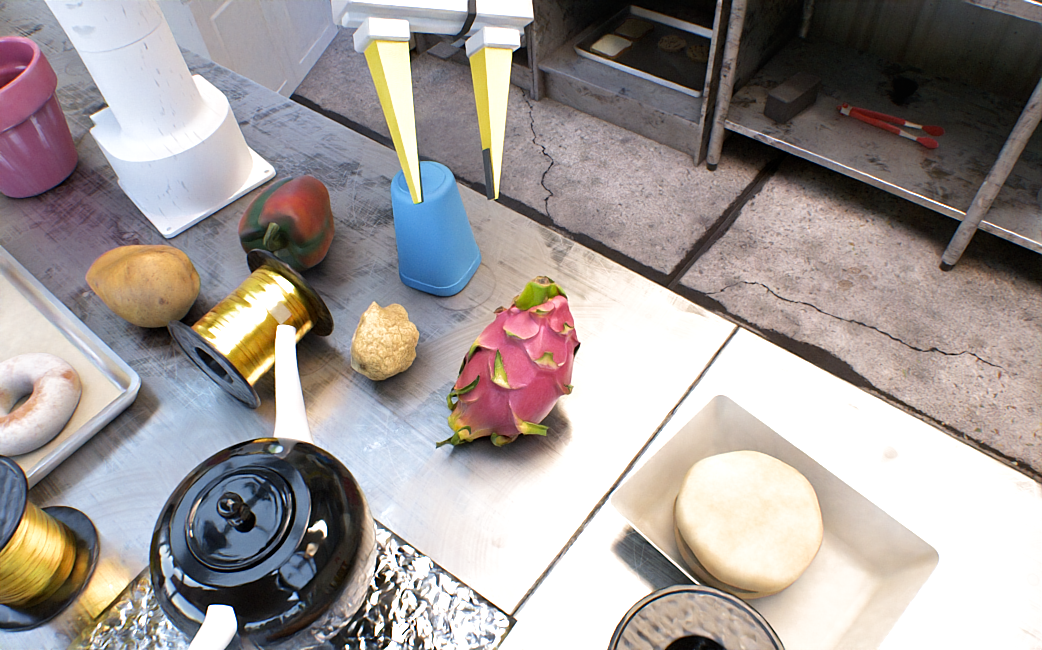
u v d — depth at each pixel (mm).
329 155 735
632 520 449
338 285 617
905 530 404
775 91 1854
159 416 545
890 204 1916
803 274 1783
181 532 362
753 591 404
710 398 469
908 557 407
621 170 2087
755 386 520
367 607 441
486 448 506
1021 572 419
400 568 455
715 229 1906
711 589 350
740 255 1840
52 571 449
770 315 1710
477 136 2244
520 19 439
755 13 1864
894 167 1744
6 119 650
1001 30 1813
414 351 544
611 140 2179
